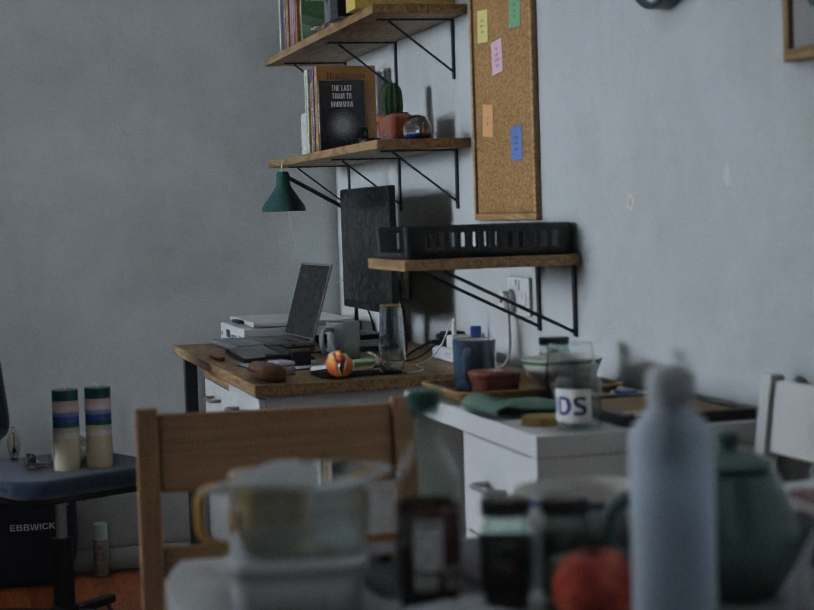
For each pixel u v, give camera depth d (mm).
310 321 4702
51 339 5350
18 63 5289
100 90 5358
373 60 5032
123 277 5401
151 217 5416
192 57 5430
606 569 1388
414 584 1461
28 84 5300
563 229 3482
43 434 5355
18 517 5191
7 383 5320
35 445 5350
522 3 3725
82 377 5380
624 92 3219
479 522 2869
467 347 3180
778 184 2646
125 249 5399
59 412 4221
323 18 5059
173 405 5459
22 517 5192
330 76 4795
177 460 2388
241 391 3863
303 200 5543
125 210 5394
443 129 4372
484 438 2817
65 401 4220
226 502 5128
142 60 5389
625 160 3229
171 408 5457
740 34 2748
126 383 5417
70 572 4354
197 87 5438
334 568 1446
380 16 4147
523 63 3736
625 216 3241
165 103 5413
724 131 2819
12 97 5289
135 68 5384
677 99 2991
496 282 4010
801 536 1485
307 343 4635
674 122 3008
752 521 1455
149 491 2371
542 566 1472
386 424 2438
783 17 2565
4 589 5181
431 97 4464
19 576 5195
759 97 2695
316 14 5053
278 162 5270
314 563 1445
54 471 4230
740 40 2749
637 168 3175
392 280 4289
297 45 4921
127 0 5369
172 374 5454
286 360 3867
